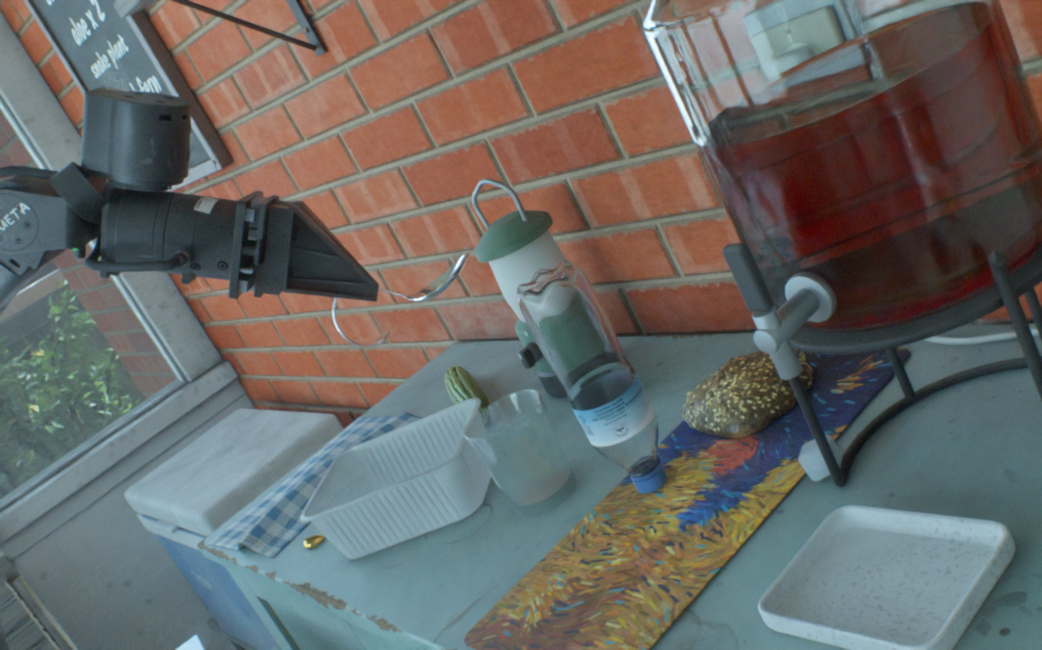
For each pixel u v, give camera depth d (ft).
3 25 7.177
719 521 2.665
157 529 6.829
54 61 6.989
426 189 4.591
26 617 6.881
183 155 2.628
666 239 3.680
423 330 5.366
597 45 3.376
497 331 4.841
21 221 2.581
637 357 3.878
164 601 7.680
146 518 6.906
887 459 2.566
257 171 5.712
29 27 6.965
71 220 2.588
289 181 5.503
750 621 2.287
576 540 2.922
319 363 6.657
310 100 4.875
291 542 3.926
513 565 2.988
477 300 4.834
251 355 7.489
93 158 2.577
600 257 3.984
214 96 5.573
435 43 3.986
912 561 2.185
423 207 4.717
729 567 2.493
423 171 4.527
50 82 7.283
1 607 7.067
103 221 2.634
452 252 4.747
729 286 3.568
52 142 7.334
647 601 2.515
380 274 5.374
